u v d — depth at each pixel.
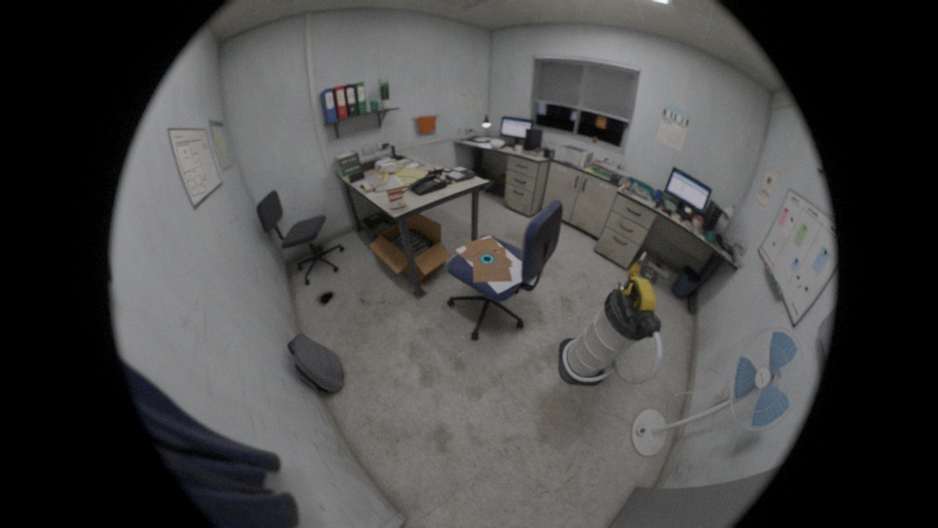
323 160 1.614
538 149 2.281
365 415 0.926
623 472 0.625
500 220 2.421
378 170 1.620
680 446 0.564
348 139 1.683
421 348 1.273
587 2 0.616
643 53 0.873
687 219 1.273
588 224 2.154
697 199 1.228
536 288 1.662
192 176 0.295
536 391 1.074
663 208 1.293
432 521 0.526
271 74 0.693
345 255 1.935
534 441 0.860
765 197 0.471
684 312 1.408
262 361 0.574
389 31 1.129
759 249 0.554
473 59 1.964
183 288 0.226
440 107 2.188
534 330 1.381
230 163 0.765
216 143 0.508
